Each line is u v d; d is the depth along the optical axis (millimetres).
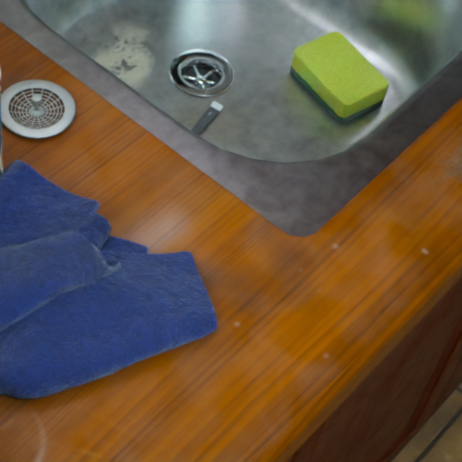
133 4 1438
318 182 1106
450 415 2040
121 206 1047
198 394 952
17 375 918
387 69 1418
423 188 1096
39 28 1177
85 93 1116
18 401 931
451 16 1318
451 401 2055
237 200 1065
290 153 1335
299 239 1048
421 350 1454
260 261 1030
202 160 1106
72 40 1391
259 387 961
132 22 1422
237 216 1055
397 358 1357
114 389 946
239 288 1012
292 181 1103
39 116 1093
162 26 1424
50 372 924
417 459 1989
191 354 971
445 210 1084
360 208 1075
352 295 1021
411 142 1146
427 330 1401
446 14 1328
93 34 1403
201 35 1423
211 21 1438
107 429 926
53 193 1030
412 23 1380
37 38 1169
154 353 957
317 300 1014
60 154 1072
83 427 925
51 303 950
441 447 2004
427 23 1361
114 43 1400
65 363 929
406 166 1108
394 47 1415
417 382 1583
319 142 1349
